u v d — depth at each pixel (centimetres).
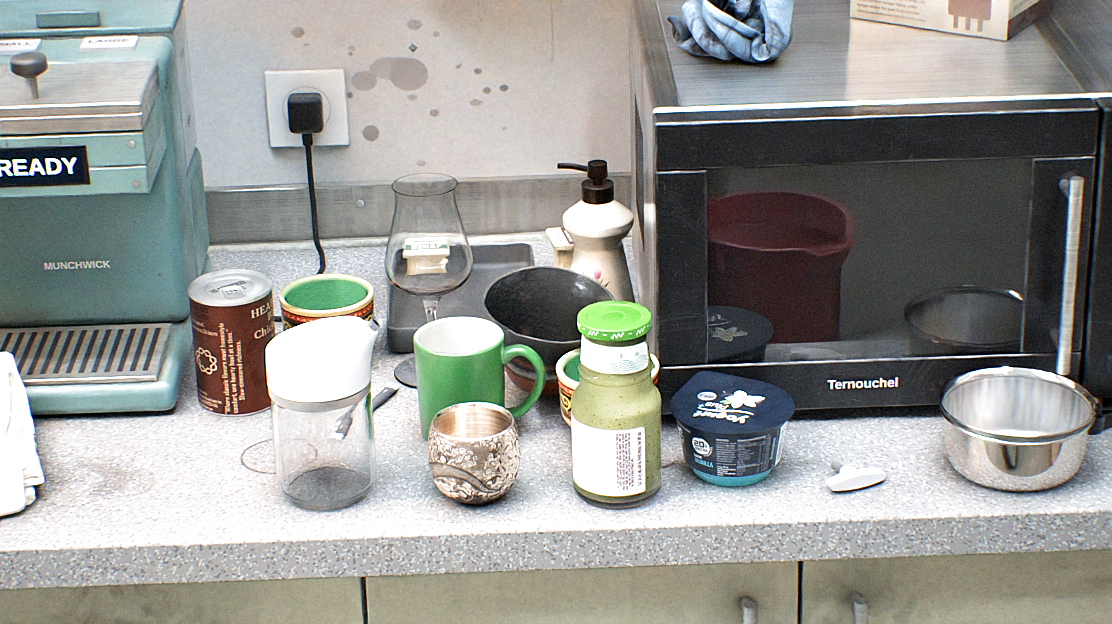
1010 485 189.9
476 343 203.7
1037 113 191.8
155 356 210.8
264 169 243.0
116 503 193.7
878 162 193.4
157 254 215.4
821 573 194.4
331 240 244.0
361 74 239.0
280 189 242.3
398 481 195.8
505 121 241.4
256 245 244.0
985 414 199.6
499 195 243.1
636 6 221.6
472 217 244.0
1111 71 199.7
